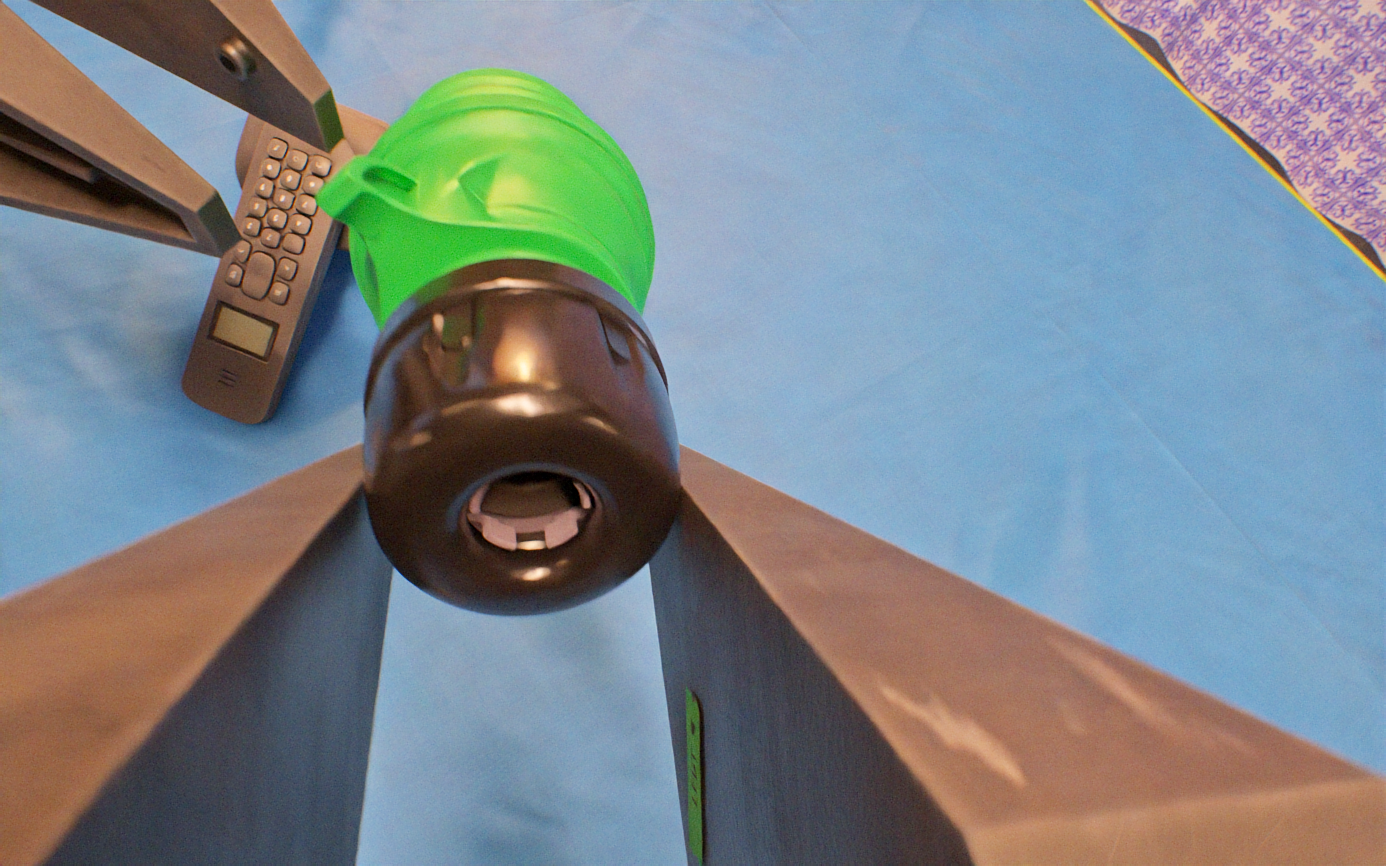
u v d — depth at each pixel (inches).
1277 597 16.75
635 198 5.24
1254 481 17.96
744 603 2.56
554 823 12.75
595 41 20.60
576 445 3.01
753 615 2.46
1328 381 19.68
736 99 20.51
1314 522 17.75
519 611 3.56
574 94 19.67
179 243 4.59
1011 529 16.40
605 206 4.73
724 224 18.64
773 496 3.45
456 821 12.53
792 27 22.13
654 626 14.36
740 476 3.81
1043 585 15.97
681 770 3.60
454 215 3.95
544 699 13.53
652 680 13.95
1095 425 17.90
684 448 4.46
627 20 21.15
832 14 22.67
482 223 3.95
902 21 23.06
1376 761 15.51
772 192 19.32
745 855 2.55
